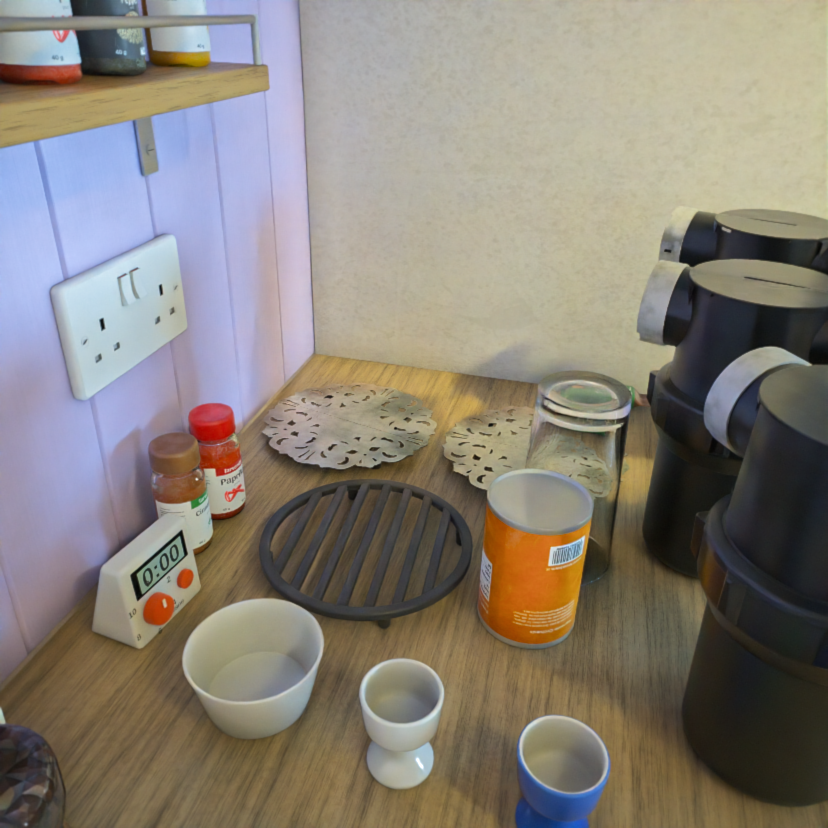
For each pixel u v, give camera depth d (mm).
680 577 624
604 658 545
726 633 421
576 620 577
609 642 558
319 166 882
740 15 711
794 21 703
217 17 502
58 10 394
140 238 589
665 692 520
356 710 500
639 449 802
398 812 439
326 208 903
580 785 420
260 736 476
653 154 783
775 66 722
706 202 791
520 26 761
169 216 625
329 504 702
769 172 764
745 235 659
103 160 535
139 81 439
